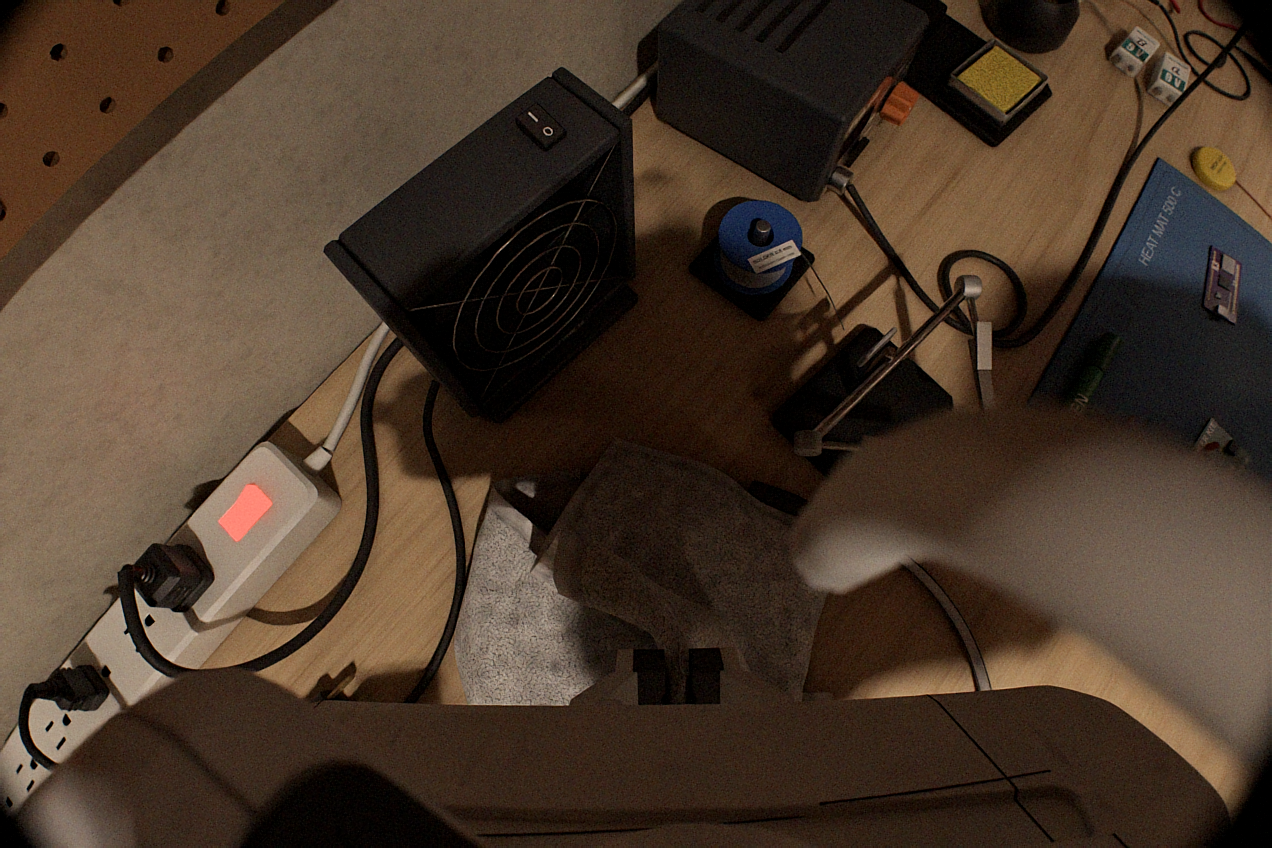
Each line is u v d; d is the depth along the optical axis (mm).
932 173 427
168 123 230
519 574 324
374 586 355
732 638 254
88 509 314
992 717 133
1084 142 433
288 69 258
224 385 347
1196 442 359
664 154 437
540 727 140
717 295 403
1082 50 462
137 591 298
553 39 384
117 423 299
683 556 314
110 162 220
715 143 419
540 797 117
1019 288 394
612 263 394
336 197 329
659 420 379
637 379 388
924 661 333
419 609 350
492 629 312
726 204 423
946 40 455
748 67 351
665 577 314
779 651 316
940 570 347
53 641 344
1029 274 401
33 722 302
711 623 230
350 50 277
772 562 322
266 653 345
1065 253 405
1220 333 382
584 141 267
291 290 345
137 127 221
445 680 339
